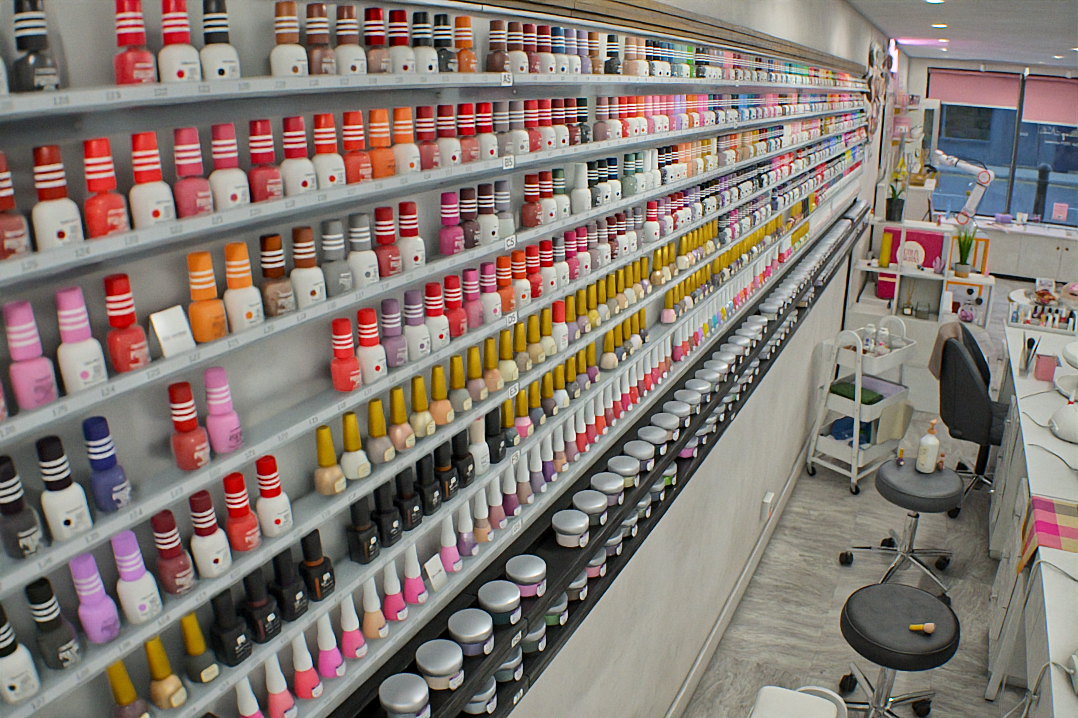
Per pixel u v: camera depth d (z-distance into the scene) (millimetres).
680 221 1497
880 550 3048
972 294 7260
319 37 619
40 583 474
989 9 3182
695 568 2250
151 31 512
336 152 661
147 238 491
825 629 2777
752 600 2969
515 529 1037
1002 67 7587
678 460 1642
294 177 623
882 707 2205
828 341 3726
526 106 945
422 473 864
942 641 1986
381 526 807
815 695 1760
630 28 1211
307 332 710
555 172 1035
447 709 840
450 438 955
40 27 411
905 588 2223
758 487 2962
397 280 736
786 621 2836
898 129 6179
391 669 888
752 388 2003
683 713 2419
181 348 549
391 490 811
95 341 487
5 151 437
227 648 627
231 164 563
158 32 517
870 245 5945
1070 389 2865
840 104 3232
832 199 3417
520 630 976
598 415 1294
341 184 664
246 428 661
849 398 3682
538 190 985
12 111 393
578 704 1551
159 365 515
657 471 1378
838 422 3954
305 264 653
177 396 557
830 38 3066
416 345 808
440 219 865
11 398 467
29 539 454
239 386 647
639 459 1372
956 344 3301
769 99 2029
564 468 1180
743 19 1853
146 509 521
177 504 604
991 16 3450
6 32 421
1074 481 2216
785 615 2870
